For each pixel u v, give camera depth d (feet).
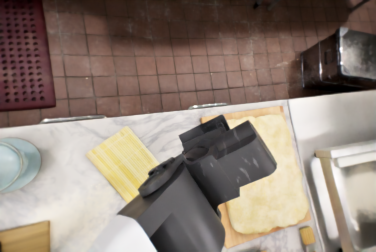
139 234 0.375
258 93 5.450
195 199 0.474
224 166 0.566
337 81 5.308
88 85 4.232
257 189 1.631
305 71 5.814
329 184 1.703
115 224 0.437
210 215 0.491
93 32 4.406
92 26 4.418
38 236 1.268
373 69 5.068
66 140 1.401
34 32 4.099
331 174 1.672
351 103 2.222
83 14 4.403
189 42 5.048
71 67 4.187
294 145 1.949
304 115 2.031
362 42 5.084
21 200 1.296
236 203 1.559
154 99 4.588
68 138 1.406
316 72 5.462
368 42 5.143
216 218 0.510
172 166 0.524
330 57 5.086
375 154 1.848
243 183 0.561
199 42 5.131
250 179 0.552
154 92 4.613
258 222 1.589
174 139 1.617
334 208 1.697
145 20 4.787
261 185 1.647
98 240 0.433
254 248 1.691
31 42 4.016
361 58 5.005
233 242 1.593
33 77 3.943
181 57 4.929
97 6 4.510
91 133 1.449
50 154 1.366
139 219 0.381
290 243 1.791
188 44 5.032
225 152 0.581
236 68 5.355
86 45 4.328
